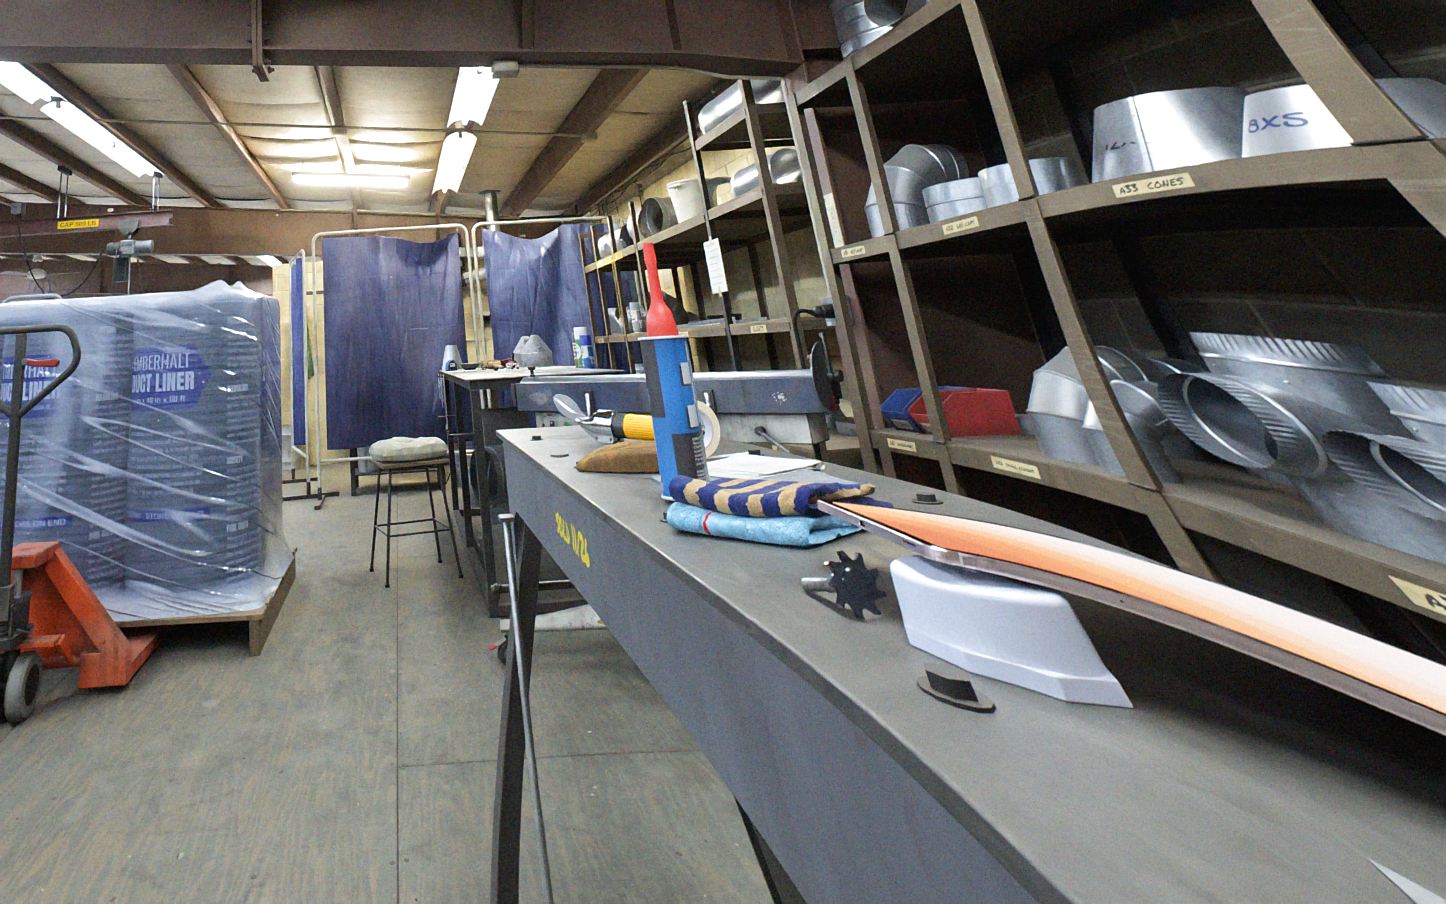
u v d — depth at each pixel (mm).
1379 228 2196
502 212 11219
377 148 7661
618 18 3435
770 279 5174
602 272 6725
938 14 2305
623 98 5544
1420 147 1414
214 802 2084
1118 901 310
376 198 10246
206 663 3036
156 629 3222
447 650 3023
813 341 4680
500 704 2523
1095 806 349
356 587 3957
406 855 1831
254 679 2852
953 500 799
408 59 3402
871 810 421
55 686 2907
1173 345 2502
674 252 5807
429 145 7598
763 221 4506
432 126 6967
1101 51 2694
